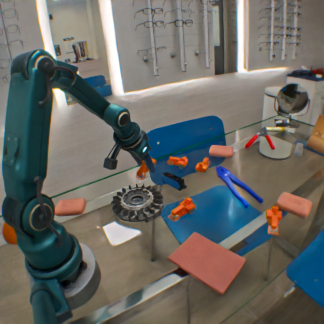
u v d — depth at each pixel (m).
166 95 1.713
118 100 1.531
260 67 2.010
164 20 1.368
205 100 1.932
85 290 0.378
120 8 1.200
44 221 0.313
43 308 0.199
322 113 2.436
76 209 0.611
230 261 0.438
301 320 0.850
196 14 1.462
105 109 0.464
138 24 1.297
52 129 1.371
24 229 0.300
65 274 0.354
